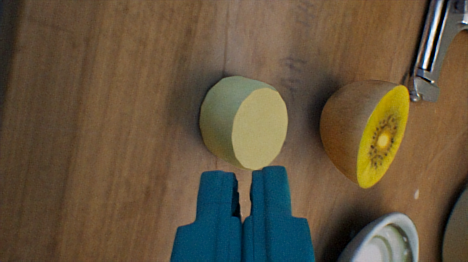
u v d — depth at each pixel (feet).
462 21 0.934
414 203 1.042
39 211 0.454
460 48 1.024
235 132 0.506
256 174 0.381
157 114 0.523
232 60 0.581
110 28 0.462
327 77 0.721
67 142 0.458
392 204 0.969
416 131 0.969
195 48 0.538
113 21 0.462
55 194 0.462
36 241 0.459
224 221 0.330
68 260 0.488
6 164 0.423
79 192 0.479
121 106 0.490
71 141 0.461
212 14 0.544
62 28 0.430
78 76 0.451
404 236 0.914
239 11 0.570
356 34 0.747
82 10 0.439
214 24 0.549
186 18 0.520
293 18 0.639
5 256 0.441
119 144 0.498
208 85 0.563
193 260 0.294
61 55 0.435
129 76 0.488
